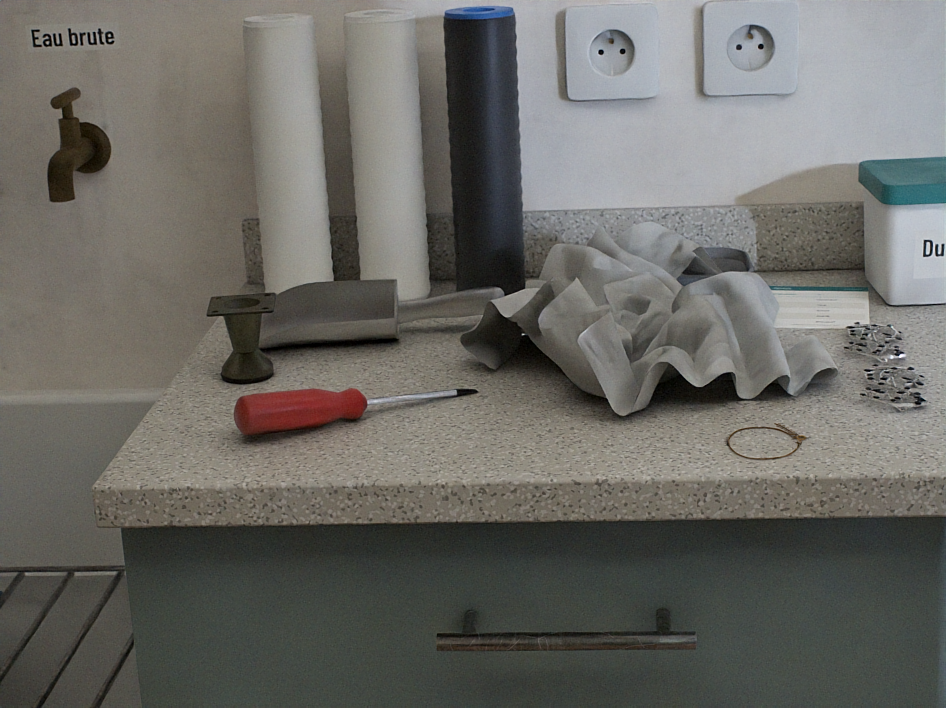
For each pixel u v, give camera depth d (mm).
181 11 1487
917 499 1049
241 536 1122
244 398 1140
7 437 1592
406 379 1265
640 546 1104
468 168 1414
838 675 1123
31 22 1499
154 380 1597
